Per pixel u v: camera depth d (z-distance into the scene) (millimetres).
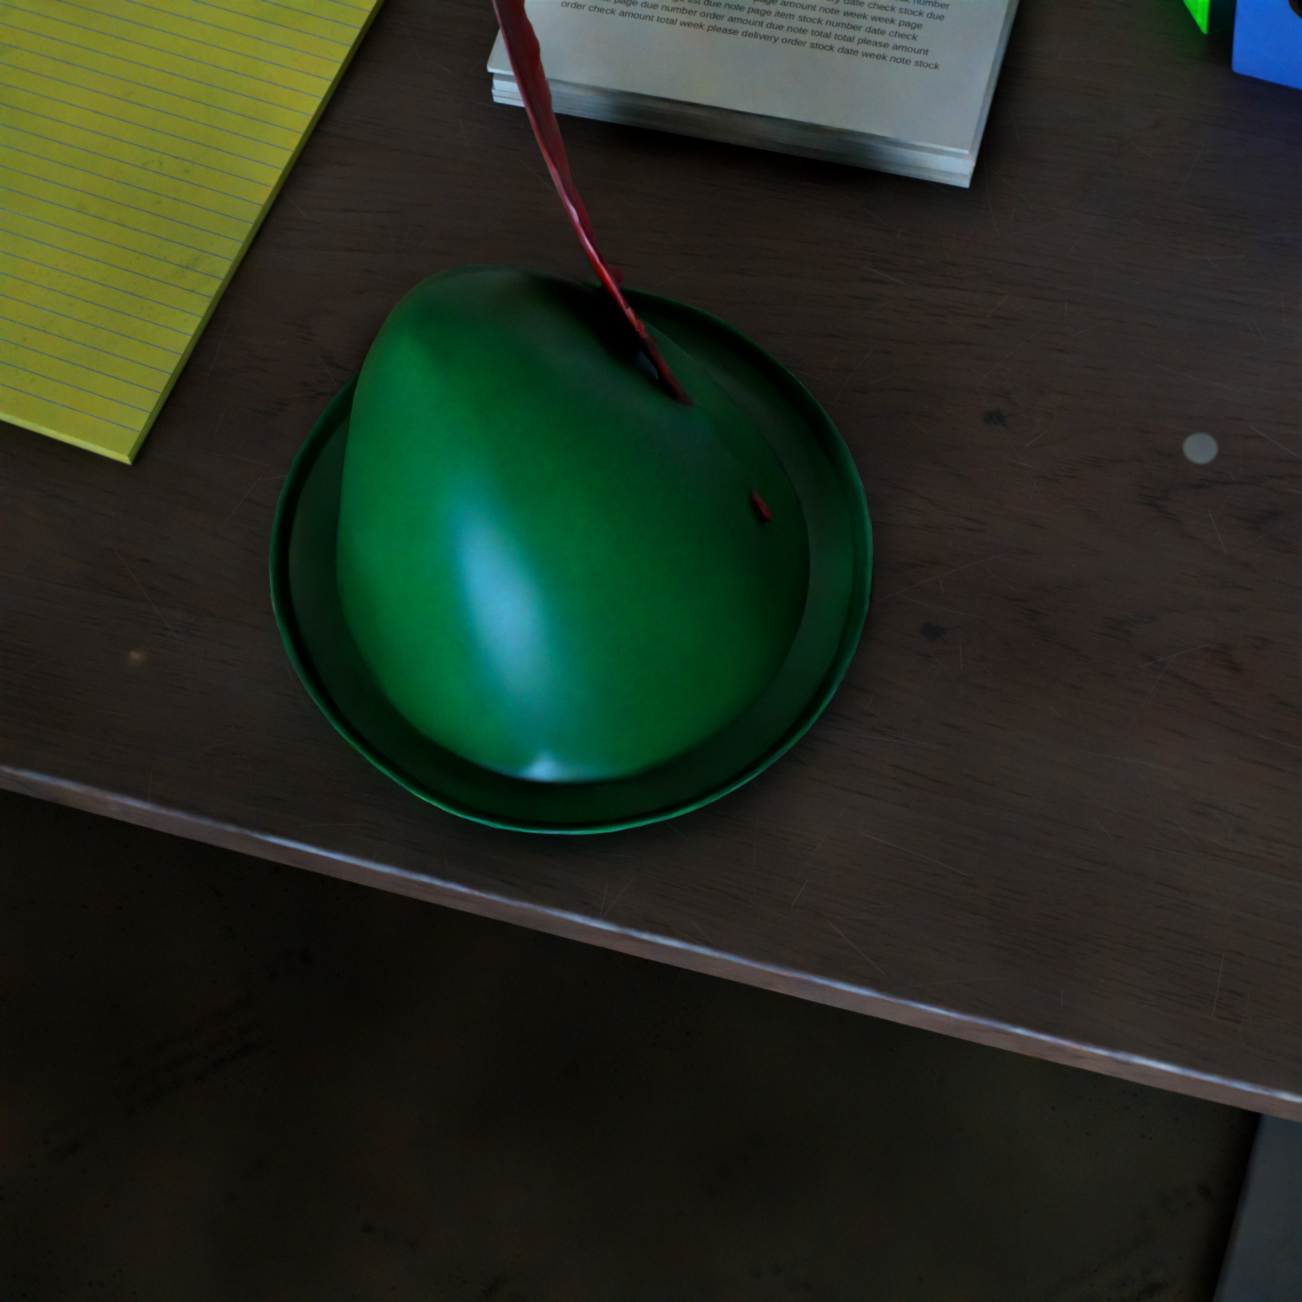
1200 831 1323
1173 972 1299
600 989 2100
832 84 1462
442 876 1343
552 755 1340
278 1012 2111
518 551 1299
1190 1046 1285
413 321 1301
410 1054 2092
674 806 1338
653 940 1326
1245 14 1438
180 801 1367
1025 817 1332
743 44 1475
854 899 1324
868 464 1406
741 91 1464
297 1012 2110
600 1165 2050
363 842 1352
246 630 1398
